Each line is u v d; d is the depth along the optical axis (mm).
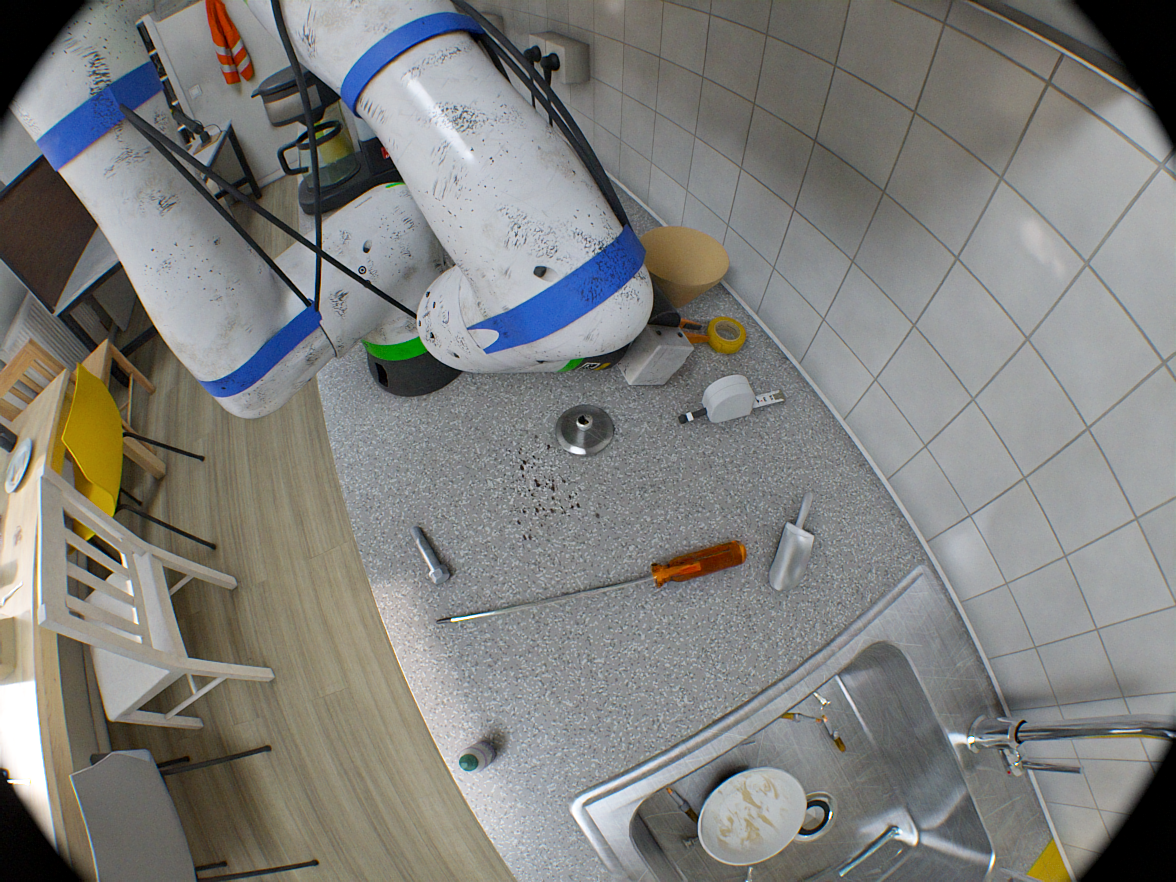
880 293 429
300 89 207
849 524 514
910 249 363
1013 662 358
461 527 522
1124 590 201
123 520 1439
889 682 468
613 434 575
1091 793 209
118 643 602
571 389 606
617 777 391
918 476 474
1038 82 145
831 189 418
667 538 514
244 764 1038
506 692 438
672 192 697
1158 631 161
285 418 1670
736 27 379
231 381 353
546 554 508
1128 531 197
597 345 291
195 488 1524
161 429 1666
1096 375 208
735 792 501
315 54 185
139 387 1801
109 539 756
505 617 476
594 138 821
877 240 397
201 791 947
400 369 568
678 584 490
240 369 350
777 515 523
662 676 444
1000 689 381
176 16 1200
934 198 305
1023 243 237
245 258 314
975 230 279
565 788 389
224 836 874
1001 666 379
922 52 218
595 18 580
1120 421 193
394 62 193
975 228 278
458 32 203
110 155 152
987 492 373
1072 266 198
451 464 559
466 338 346
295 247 391
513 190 236
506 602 483
